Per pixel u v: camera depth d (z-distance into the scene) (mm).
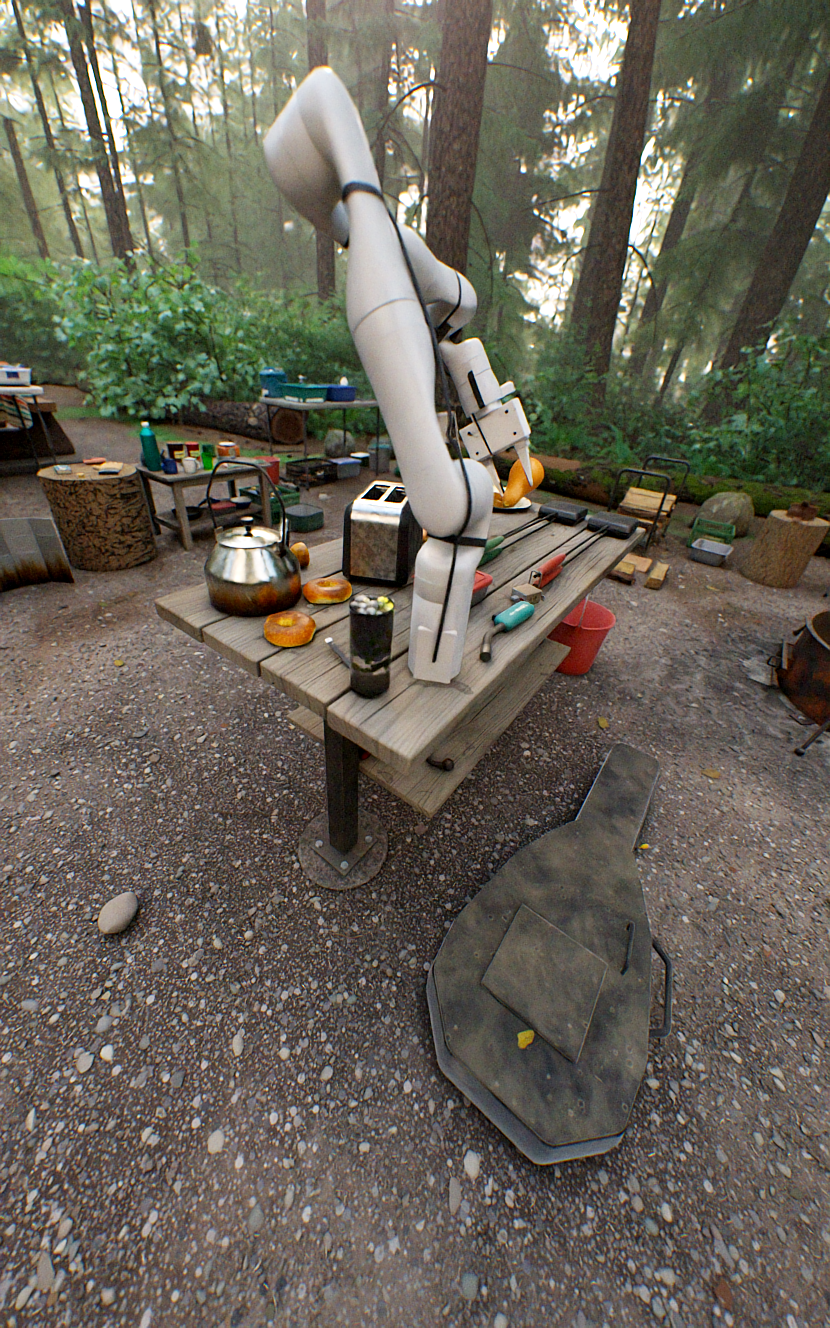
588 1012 866
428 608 668
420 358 535
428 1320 659
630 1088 788
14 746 1500
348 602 944
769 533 3110
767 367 6241
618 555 1312
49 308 10863
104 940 1040
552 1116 752
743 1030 983
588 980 912
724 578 3255
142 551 2719
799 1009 1023
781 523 3023
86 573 2604
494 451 855
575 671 2061
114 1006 940
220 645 799
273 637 775
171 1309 651
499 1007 874
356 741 649
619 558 1333
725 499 4019
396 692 703
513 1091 774
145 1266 680
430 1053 910
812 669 1921
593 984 906
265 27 18076
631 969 947
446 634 683
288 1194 746
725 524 3862
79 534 2504
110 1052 879
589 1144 742
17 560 2351
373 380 561
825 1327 676
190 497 3987
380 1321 654
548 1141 728
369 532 945
